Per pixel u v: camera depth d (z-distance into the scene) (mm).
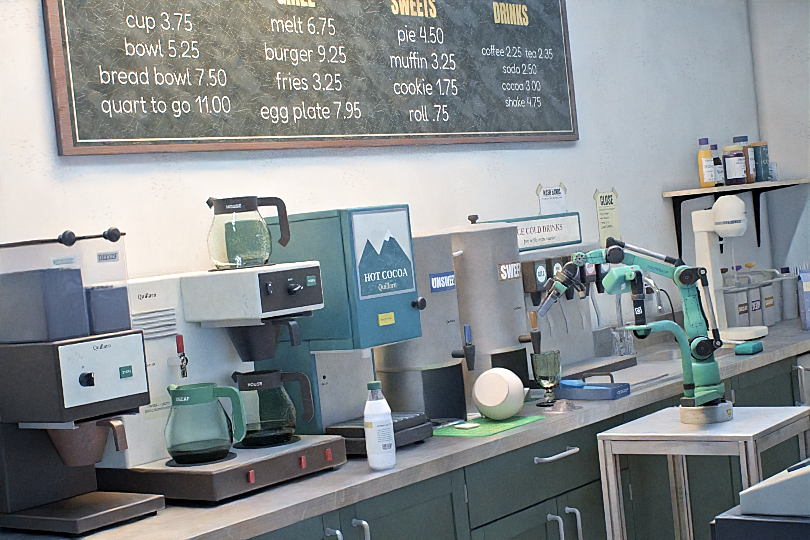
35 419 2914
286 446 3308
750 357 4799
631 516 4137
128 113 3525
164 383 3324
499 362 4319
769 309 5806
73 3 3412
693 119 5994
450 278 3881
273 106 3938
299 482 3258
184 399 3177
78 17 3421
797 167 6414
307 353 3578
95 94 3447
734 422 3843
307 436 3438
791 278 6046
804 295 5483
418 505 3372
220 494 3066
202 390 3180
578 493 3919
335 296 3504
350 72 4207
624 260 3935
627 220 5500
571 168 5200
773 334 5478
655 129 5725
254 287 3227
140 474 3199
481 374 3904
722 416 3866
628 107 5562
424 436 3637
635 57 5632
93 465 3178
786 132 6432
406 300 3618
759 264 6417
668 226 5760
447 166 4601
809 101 6353
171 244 3644
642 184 5612
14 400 2953
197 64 3720
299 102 4023
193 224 3708
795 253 6454
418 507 3372
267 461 3185
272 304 3256
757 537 1934
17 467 3019
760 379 4881
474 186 4712
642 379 4343
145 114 3569
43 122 3352
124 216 3528
